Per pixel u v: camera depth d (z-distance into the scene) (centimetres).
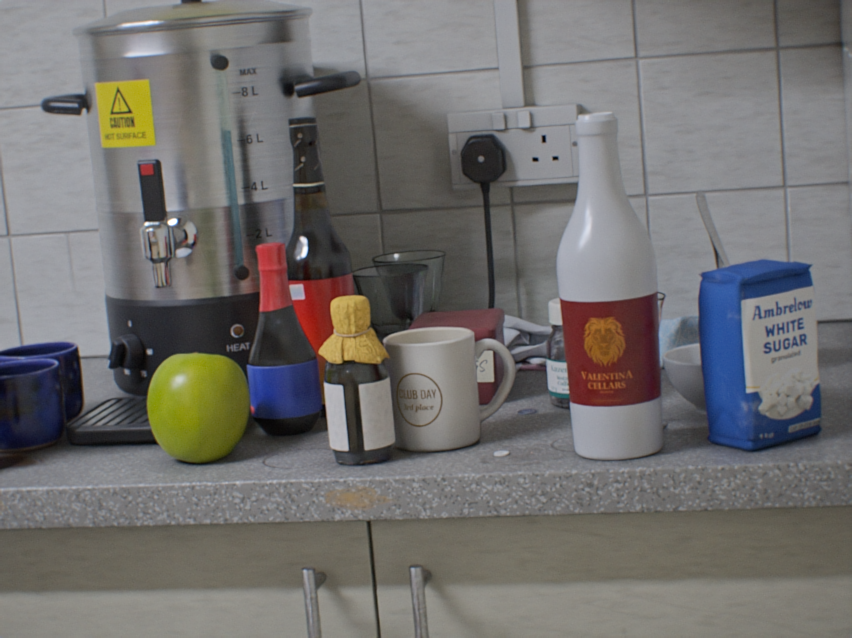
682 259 206.7
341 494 153.9
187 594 162.8
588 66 204.9
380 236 213.0
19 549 165.2
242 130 182.9
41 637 166.4
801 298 151.5
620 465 150.1
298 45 187.6
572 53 205.0
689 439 156.8
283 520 155.5
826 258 203.5
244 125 182.9
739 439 151.0
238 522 156.3
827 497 146.1
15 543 165.2
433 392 158.8
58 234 220.9
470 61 207.4
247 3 185.7
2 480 163.1
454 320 182.6
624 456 151.4
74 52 216.3
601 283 148.8
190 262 184.0
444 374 158.7
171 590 163.0
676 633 154.7
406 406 159.8
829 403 165.5
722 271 150.4
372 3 208.4
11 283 223.0
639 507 149.2
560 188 207.9
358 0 208.6
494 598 157.2
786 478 146.5
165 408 160.9
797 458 147.4
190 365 161.3
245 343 185.4
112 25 181.6
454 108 208.7
